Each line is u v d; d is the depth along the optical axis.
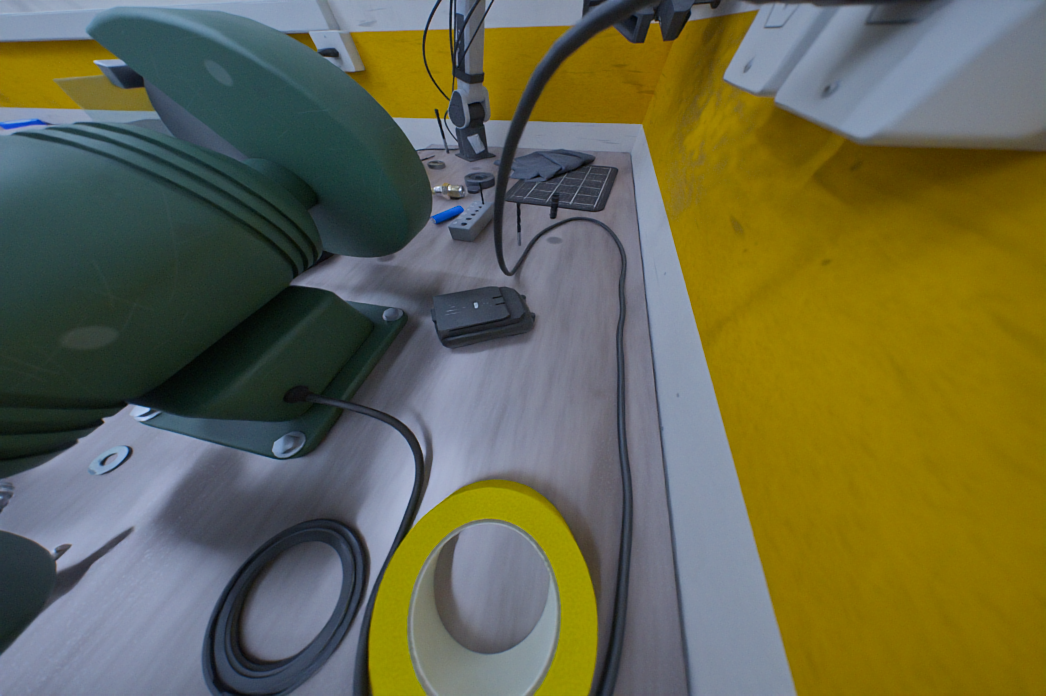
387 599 0.138
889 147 0.106
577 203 0.522
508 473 0.205
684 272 0.258
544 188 0.575
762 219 0.169
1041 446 0.061
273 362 0.186
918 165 0.096
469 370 0.268
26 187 0.102
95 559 0.174
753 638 0.115
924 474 0.078
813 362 0.117
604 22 0.084
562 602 0.136
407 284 0.363
